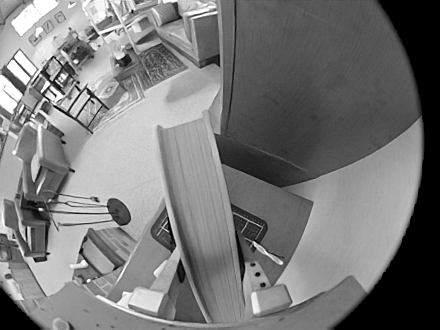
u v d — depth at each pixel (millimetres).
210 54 1563
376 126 67
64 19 2609
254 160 474
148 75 1856
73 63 2558
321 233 178
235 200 348
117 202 1161
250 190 350
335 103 122
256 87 206
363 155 122
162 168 57
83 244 666
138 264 305
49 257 894
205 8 1062
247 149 427
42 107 2121
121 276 285
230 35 142
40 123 2263
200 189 54
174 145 60
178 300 231
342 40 51
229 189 364
